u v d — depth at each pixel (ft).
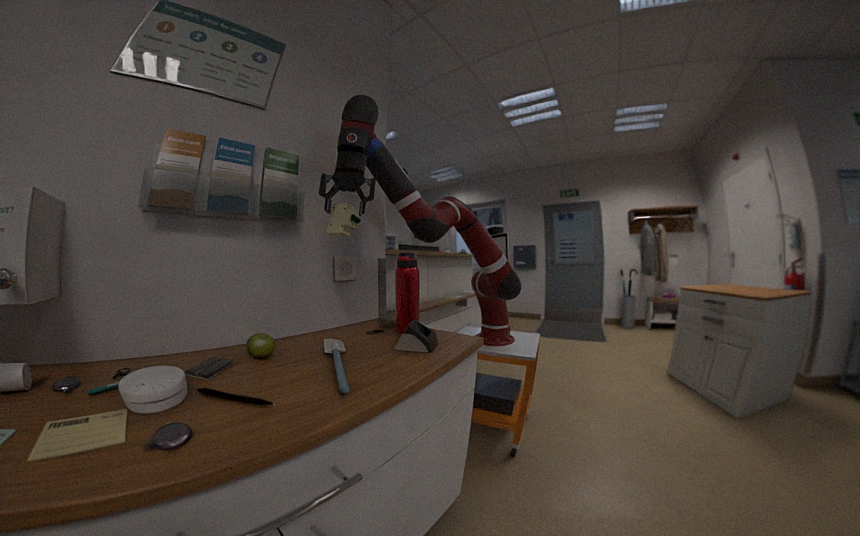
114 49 0.588
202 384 0.913
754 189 2.669
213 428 0.619
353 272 2.531
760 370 1.303
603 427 2.804
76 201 0.673
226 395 0.835
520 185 12.000
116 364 0.789
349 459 0.878
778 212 1.882
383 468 1.042
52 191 0.523
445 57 4.539
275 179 1.783
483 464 2.620
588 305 9.602
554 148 8.887
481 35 3.704
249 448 0.571
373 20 2.714
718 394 1.999
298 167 1.967
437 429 1.479
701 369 2.649
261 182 1.730
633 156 7.929
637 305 8.021
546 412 3.708
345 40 2.345
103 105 0.686
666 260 6.250
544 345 7.508
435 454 1.468
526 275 11.831
